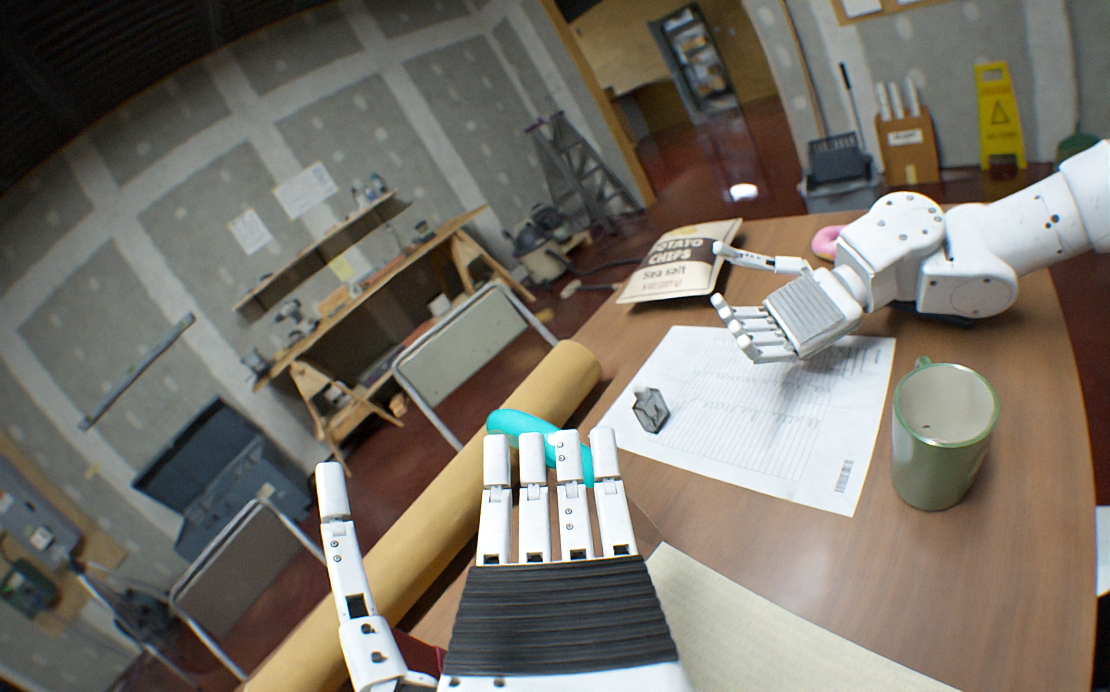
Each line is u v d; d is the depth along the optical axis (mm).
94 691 1309
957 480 198
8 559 1059
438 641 361
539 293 3277
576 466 207
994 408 179
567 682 92
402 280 3112
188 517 2011
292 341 2296
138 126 1691
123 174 1686
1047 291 271
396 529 425
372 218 2908
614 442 215
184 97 1865
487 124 3446
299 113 2434
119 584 1660
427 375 1144
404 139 2988
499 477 204
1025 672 104
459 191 3350
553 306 2914
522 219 3778
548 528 181
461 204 3375
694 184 3668
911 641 170
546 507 191
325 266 2718
